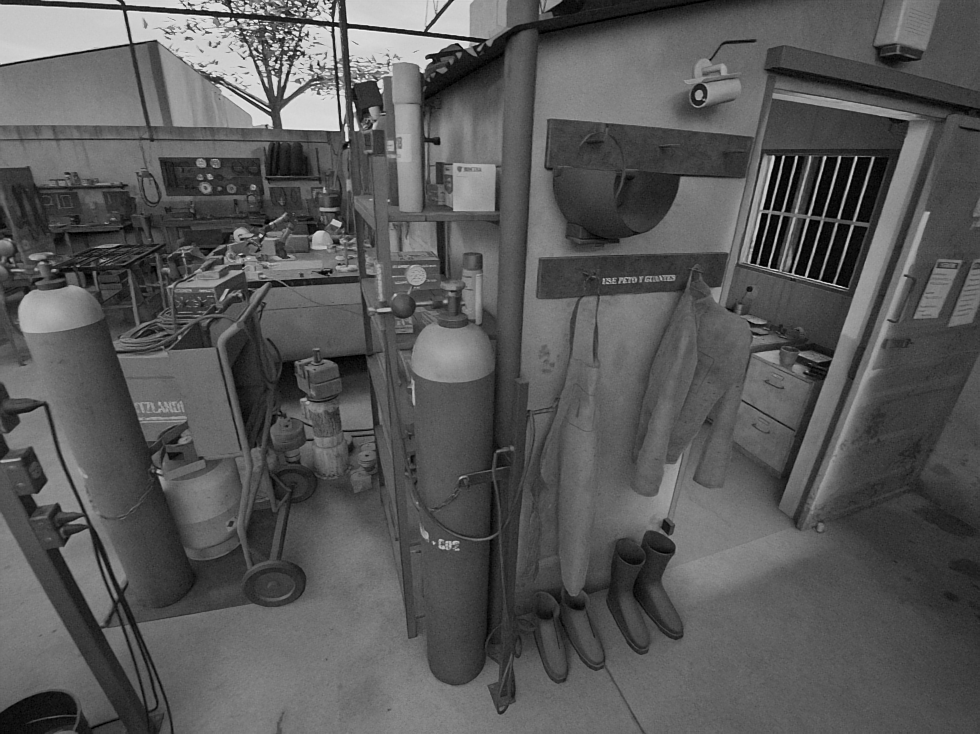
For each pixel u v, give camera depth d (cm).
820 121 293.5
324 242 476.6
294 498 255.4
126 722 138.4
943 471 263.0
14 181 375.6
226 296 203.7
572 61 113.3
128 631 181.2
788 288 331.8
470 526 136.1
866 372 205.3
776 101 320.7
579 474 152.3
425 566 147.9
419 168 124.0
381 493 252.1
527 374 146.9
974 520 250.1
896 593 208.9
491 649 181.4
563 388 145.0
